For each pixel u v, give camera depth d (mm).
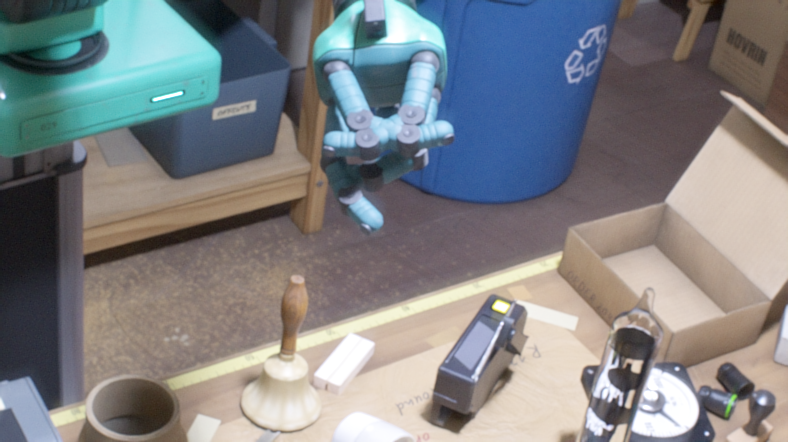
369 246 3086
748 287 1612
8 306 1978
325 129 986
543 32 2980
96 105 1605
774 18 3683
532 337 1584
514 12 2940
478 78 3046
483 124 3116
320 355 1517
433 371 1518
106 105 1614
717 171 1668
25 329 2023
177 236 3026
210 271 2947
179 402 1298
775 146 1617
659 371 1395
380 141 931
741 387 1525
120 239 2812
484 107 3089
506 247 3146
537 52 3010
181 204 2849
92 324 2768
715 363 1588
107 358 2696
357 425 1360
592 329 1609
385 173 961
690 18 3884
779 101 3381
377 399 1473
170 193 2836
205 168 2895
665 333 1526
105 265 2918
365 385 1487
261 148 2954
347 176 960
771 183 1611
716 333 1562
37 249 1951
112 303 2826
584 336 1598
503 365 1505
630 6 4092
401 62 970
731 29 3821
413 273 3030
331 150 932
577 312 1631
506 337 1404
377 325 1568
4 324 1993
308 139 2964
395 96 999
